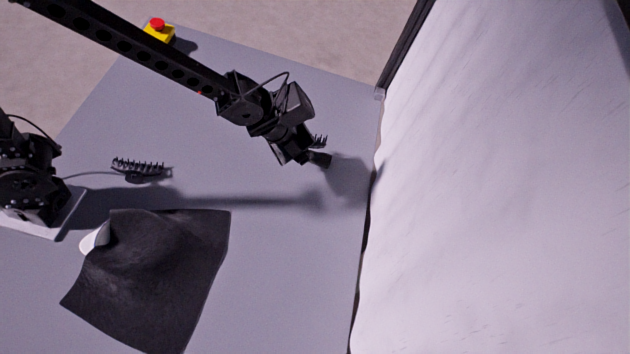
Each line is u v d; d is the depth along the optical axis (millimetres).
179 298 752
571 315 282
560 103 363
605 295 260
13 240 751
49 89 1895
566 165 328
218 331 740
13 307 692
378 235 828
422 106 792
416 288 544
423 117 741
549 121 372
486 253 400
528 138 397
